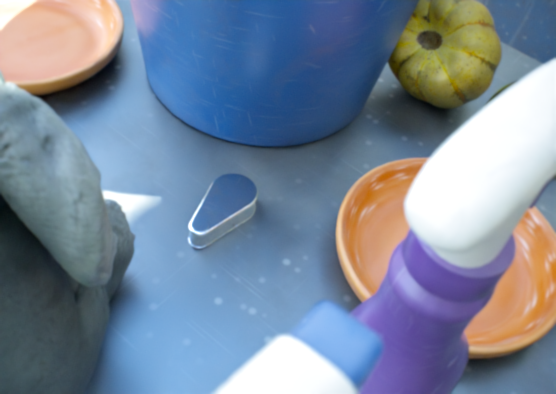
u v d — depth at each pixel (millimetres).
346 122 516
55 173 225
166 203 449
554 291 413
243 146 495
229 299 404
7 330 264
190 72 446
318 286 419
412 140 526
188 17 402
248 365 112
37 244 283
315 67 425
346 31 404
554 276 422
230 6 381
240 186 444
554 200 501
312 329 119
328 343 117
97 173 233
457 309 210
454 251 158
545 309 407
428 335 222
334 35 403
